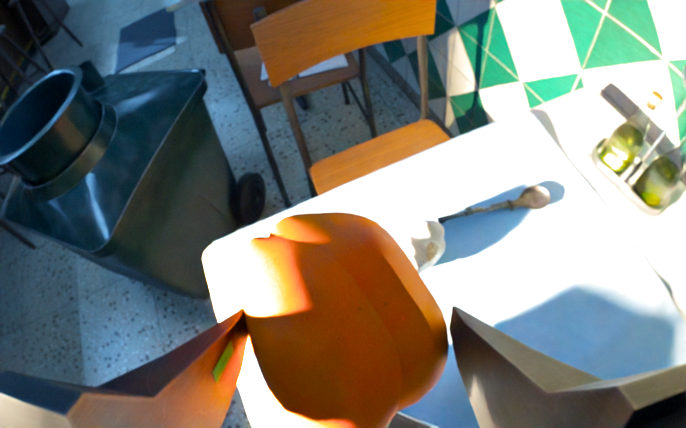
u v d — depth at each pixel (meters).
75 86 0.636
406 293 0.106
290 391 0.095
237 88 1.770
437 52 1.162
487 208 0.425
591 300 0.355
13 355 1.137
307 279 0.102
